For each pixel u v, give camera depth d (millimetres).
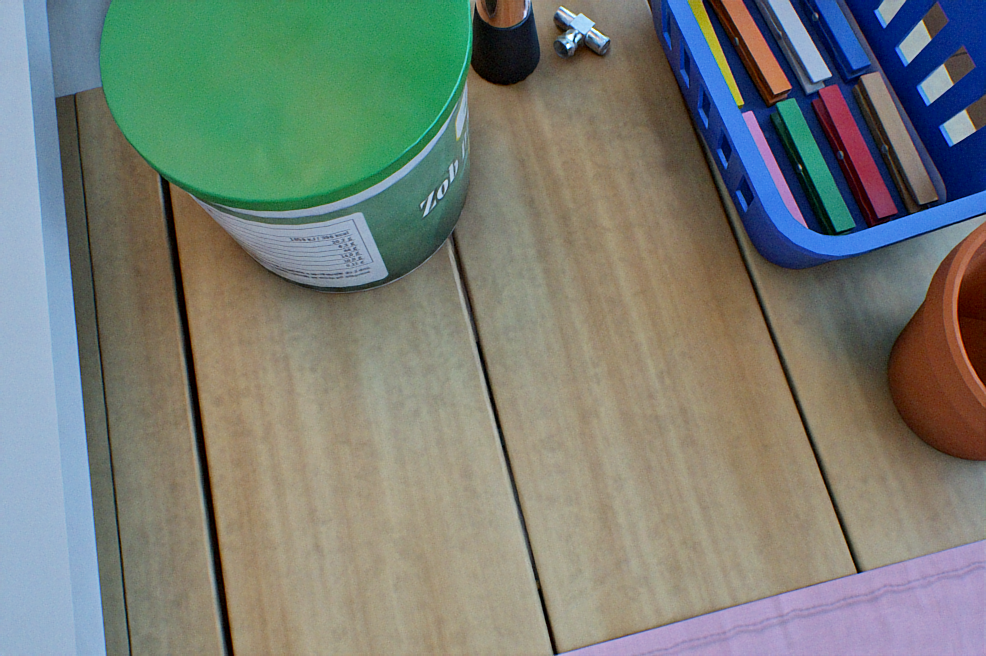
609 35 430
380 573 352
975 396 281
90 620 267
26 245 297
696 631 339
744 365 374
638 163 407
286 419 374
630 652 338
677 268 389
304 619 348
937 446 352
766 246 368
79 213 411
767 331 379
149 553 359
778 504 355
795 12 411
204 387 380
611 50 427
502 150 412
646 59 424
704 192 400
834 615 340
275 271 378
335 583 352
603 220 398
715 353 376
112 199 412
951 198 385
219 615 352
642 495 358
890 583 343
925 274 384
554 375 376
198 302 393
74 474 279
